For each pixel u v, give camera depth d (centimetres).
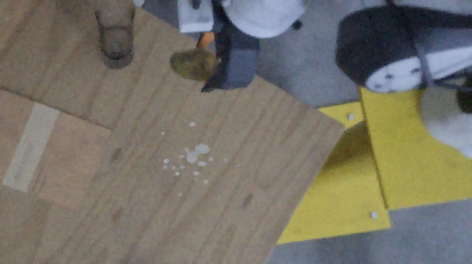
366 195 183.9
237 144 97.8
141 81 99.5
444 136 103.5
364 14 46.6
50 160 96.9
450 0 44.3
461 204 184.8
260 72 191.3
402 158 104.5
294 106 98.9
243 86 64.1
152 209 96.1
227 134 98.1
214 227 95.7
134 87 99.3
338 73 191.2
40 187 96.2
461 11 44.0
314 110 98.7
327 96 190.0
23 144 97.3
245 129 98.2
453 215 184.3
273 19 54.1
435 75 47.2
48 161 96.9
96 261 94.8
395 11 44.7
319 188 170.0
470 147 103.8
